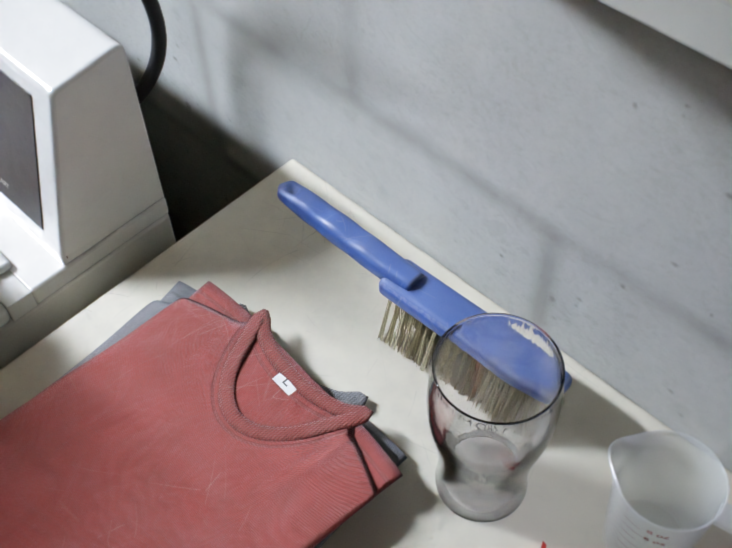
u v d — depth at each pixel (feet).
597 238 2.255
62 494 2.299
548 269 2.465
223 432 2.397
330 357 2.617
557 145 2.165
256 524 2.240
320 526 2.226
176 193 4.019
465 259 2.719
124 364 2.499
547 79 2.064
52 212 2.648
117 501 2.289
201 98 3.320
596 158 2.099
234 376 2.491
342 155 2.867
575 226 2.287
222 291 2.647
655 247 2.132
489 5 2.058
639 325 2.334
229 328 2.576
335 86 2.673
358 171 2.855
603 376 2.572
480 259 2.664
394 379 2.571
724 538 2.289
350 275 2.781
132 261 2.959
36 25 2.519
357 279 2.772
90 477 2.325
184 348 2.532
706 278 2.075
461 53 2.214
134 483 2.316
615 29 1.852
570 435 2.460
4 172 2.746
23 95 2.472
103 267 2.877
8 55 2.471
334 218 2.590
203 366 2.506
